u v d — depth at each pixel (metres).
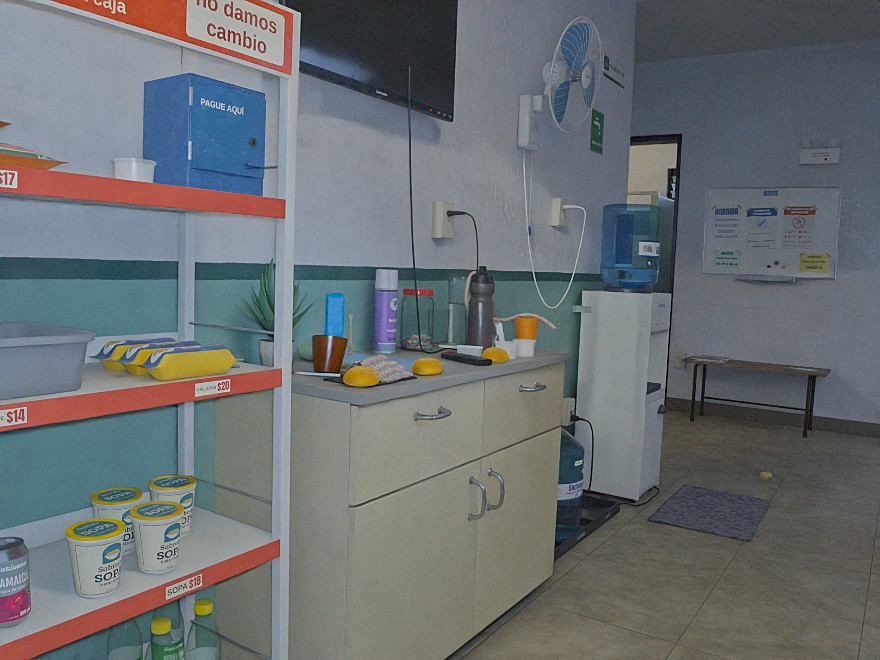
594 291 3.305
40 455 1.318
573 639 2.033
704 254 5.354
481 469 1.849
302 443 1.500
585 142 3.318
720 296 5.318
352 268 2.023
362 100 2.000
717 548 2.750
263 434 1.565
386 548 1.529
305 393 1.481
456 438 1.733
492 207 2.648
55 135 1.294
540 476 2.155
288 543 1.421
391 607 1.561
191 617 1.602
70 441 1.366
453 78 2.206
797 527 3.001
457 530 1.772
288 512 1.415
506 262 2.769
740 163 5.187
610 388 3.285
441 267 2.399
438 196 2.351
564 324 3.274
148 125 1.248
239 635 1.651
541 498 2.175
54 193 0.978
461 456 1.759
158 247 1.499
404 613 1.606
